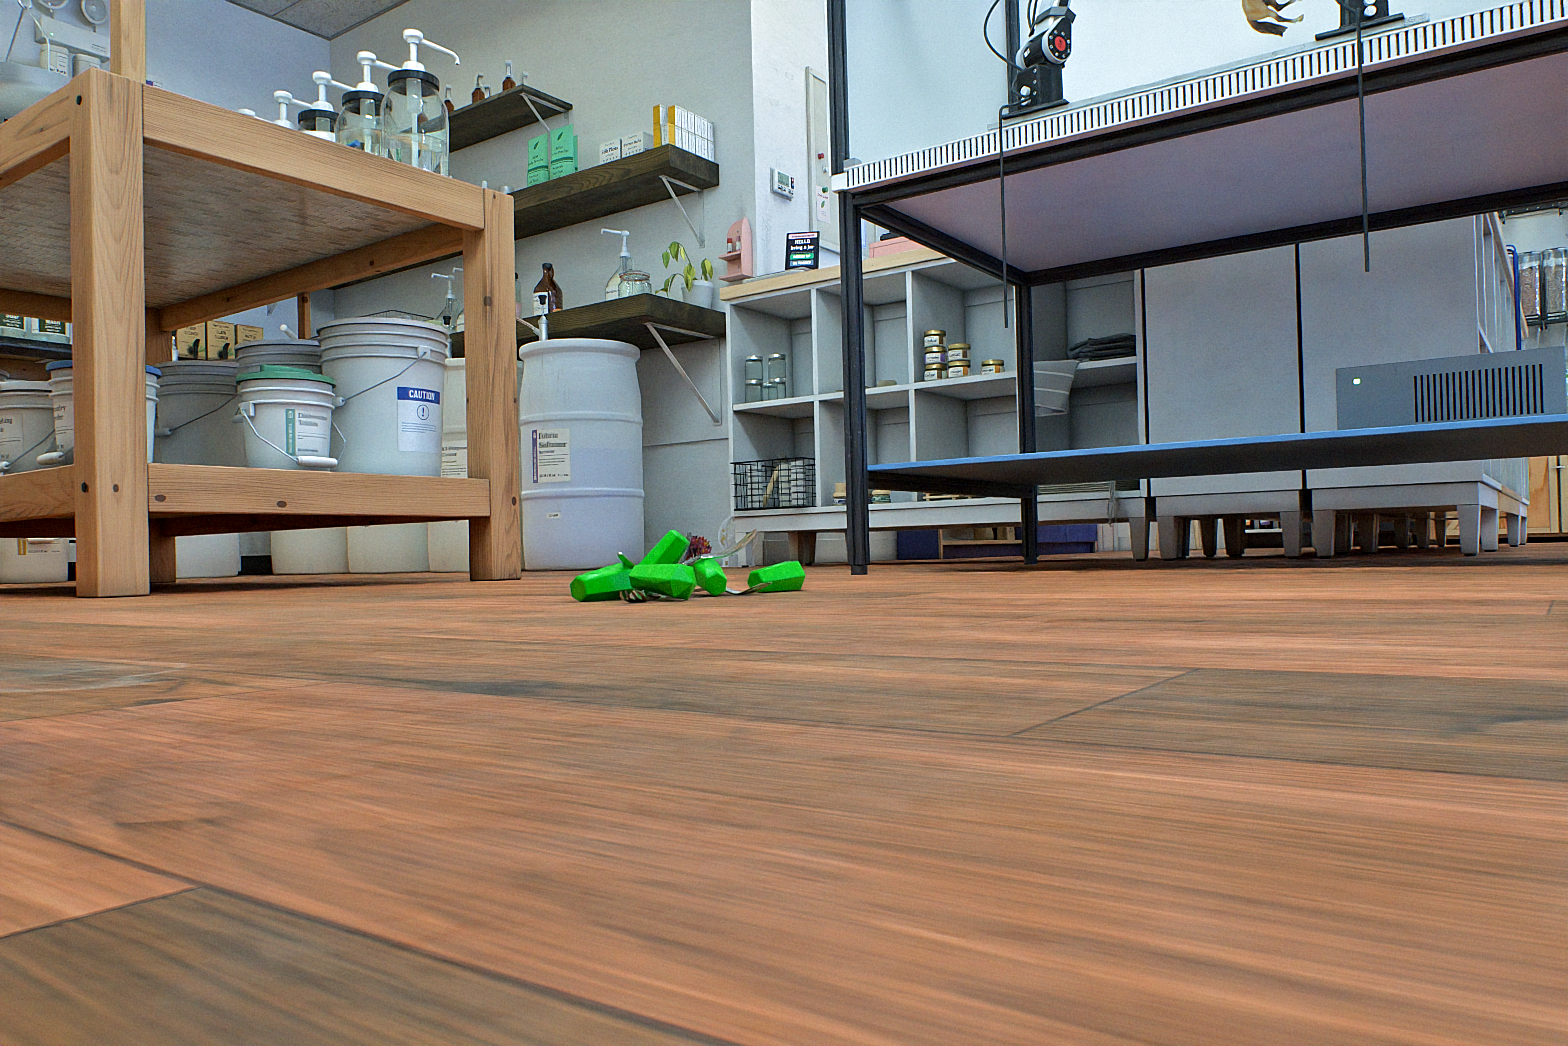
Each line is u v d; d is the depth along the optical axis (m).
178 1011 0.129
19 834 0.217
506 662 0.557
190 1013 0.128
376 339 2.610
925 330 3.621
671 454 4.771
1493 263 3.266
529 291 5.280
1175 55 2.900
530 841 0.204
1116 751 0.278
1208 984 0.130
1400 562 2.236
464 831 0.212
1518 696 0.352
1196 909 0.157
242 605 1.429
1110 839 0.195
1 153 2.181
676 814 0.222
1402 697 0.357
